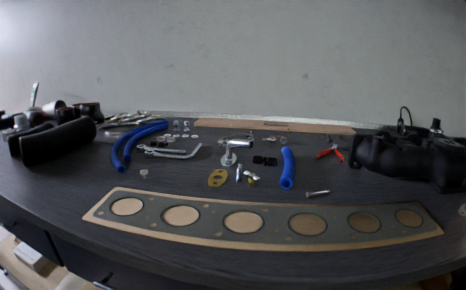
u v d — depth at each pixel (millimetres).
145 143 661
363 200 367
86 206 342
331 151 601
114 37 1020
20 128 718
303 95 938
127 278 329
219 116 964
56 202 338
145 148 589
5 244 780
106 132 744
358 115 911
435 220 270
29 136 449
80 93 1142
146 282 320
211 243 282
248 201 386
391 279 197
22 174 416
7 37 1176
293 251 267
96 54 1062
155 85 1047
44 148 462
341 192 401
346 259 241
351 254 247
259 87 965
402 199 352
